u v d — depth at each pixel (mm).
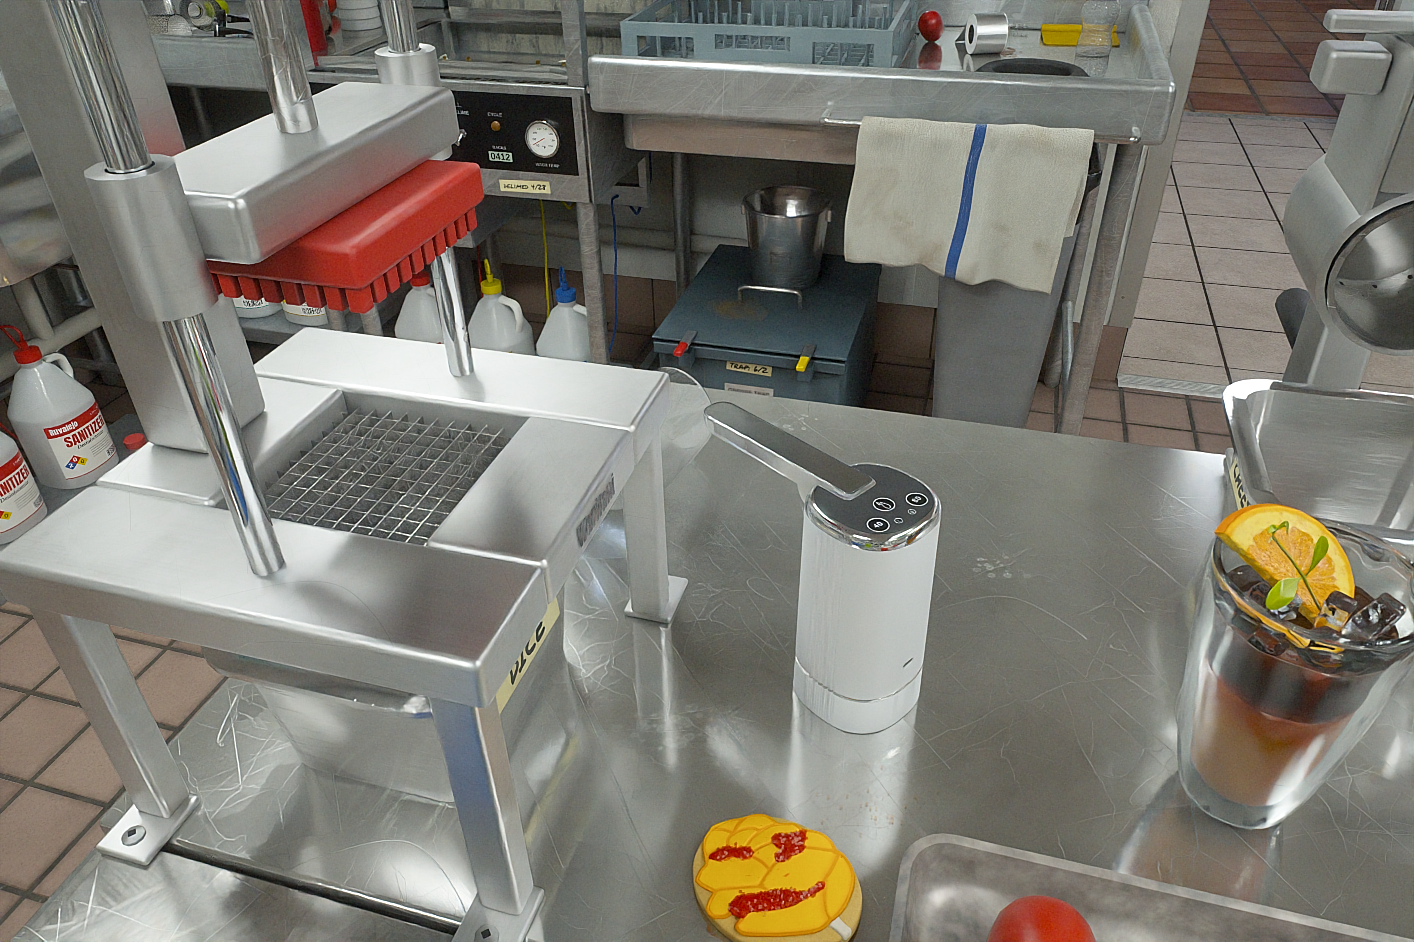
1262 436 699
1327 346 695
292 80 392
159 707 1765
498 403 538
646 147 1967
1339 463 693
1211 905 455
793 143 1880
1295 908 478
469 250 2894
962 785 540
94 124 318
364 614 402
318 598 411
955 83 1646
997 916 443
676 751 563
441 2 2535
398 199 412
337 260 374
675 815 528
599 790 542
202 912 488
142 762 503
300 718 519
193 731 583
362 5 2311
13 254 1890
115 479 486
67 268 2069
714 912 473
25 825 1569
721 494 765
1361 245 686
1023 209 1665
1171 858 501
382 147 415
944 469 786
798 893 479
